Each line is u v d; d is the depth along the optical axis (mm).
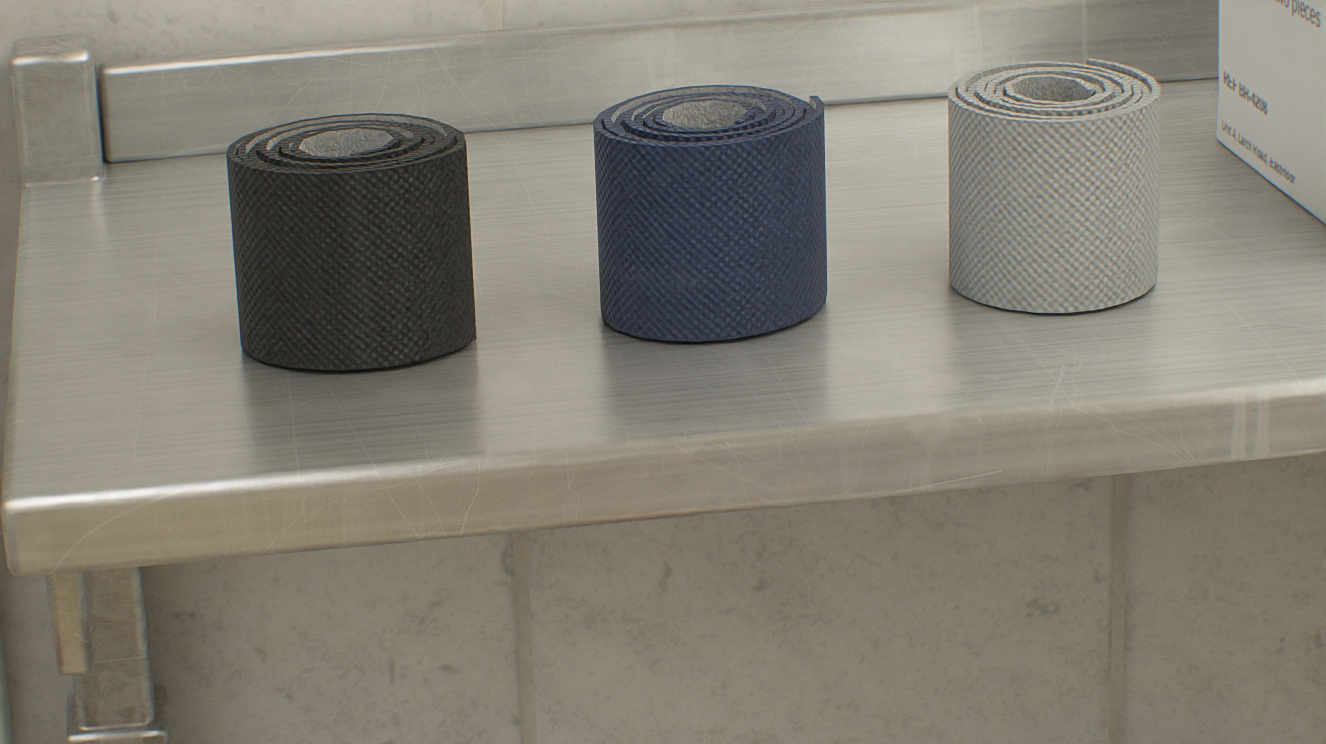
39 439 759
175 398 782
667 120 819
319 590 1047
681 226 795
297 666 1055
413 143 797
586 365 795
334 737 1066
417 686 1064
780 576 1072
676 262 798
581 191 930
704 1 1003
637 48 989
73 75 947
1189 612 1103
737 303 802
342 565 1046
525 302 840
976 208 819
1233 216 890
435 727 1070
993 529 1079
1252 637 1110
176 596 1040
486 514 744
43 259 889
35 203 939
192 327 831
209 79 970
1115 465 766
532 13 995
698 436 748
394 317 790
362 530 740
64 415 774
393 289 788
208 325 832
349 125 817
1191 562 1096
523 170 952
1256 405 767
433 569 1051
